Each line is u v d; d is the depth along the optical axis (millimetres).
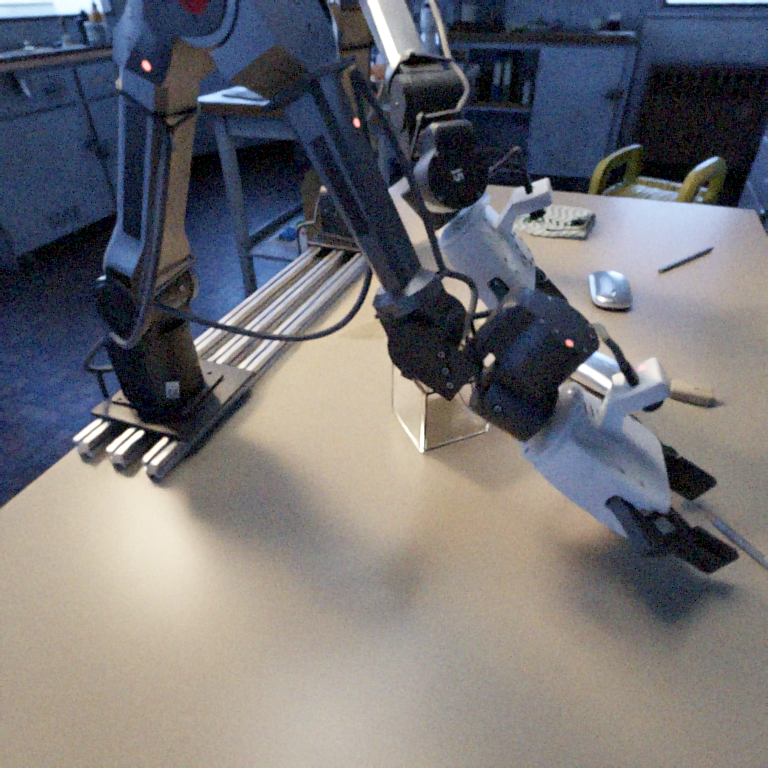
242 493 525
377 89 2022
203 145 4280
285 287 867
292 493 524
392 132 405
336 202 389
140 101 398
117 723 362
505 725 358
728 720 358
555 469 421
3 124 2596
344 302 837
